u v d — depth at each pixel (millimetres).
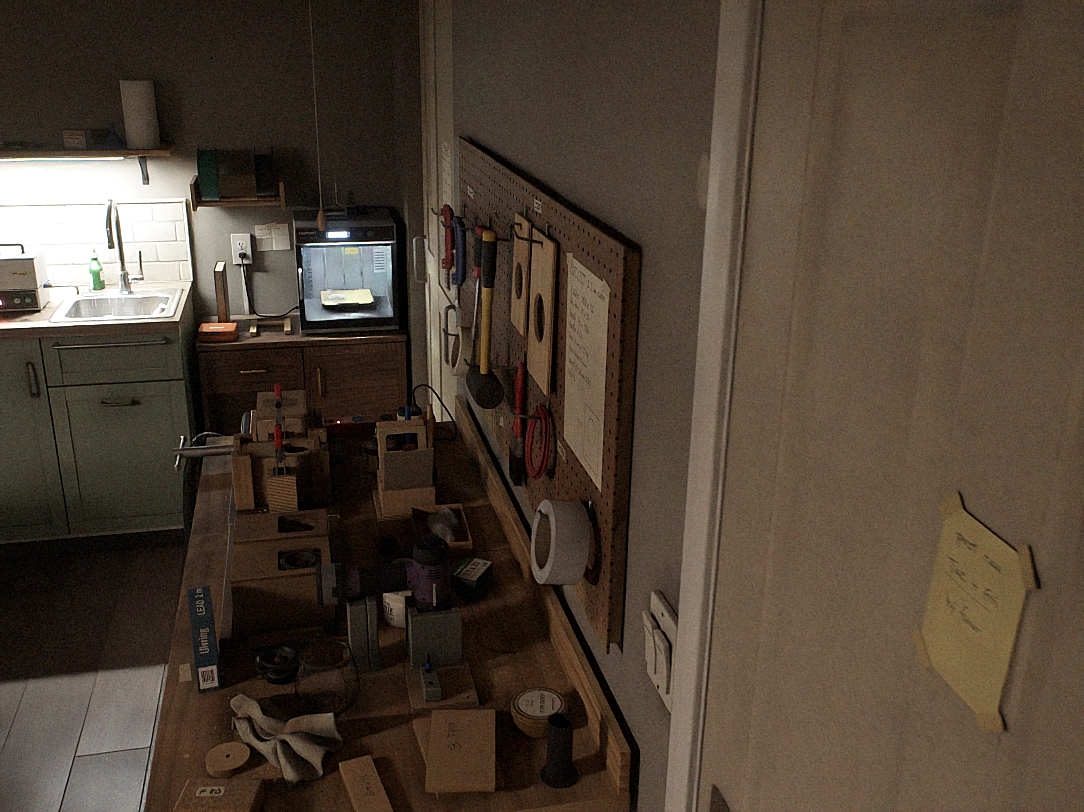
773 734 999
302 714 1552
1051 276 579
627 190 1290
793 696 940
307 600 1713
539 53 1684
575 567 1404
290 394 2456
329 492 2177
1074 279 562
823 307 847
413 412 2484
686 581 1134
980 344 644
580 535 1402
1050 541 598
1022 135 595
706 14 1017
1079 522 586
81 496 3681
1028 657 623
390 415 2617
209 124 3883
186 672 1646
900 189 724
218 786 1358
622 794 1403
